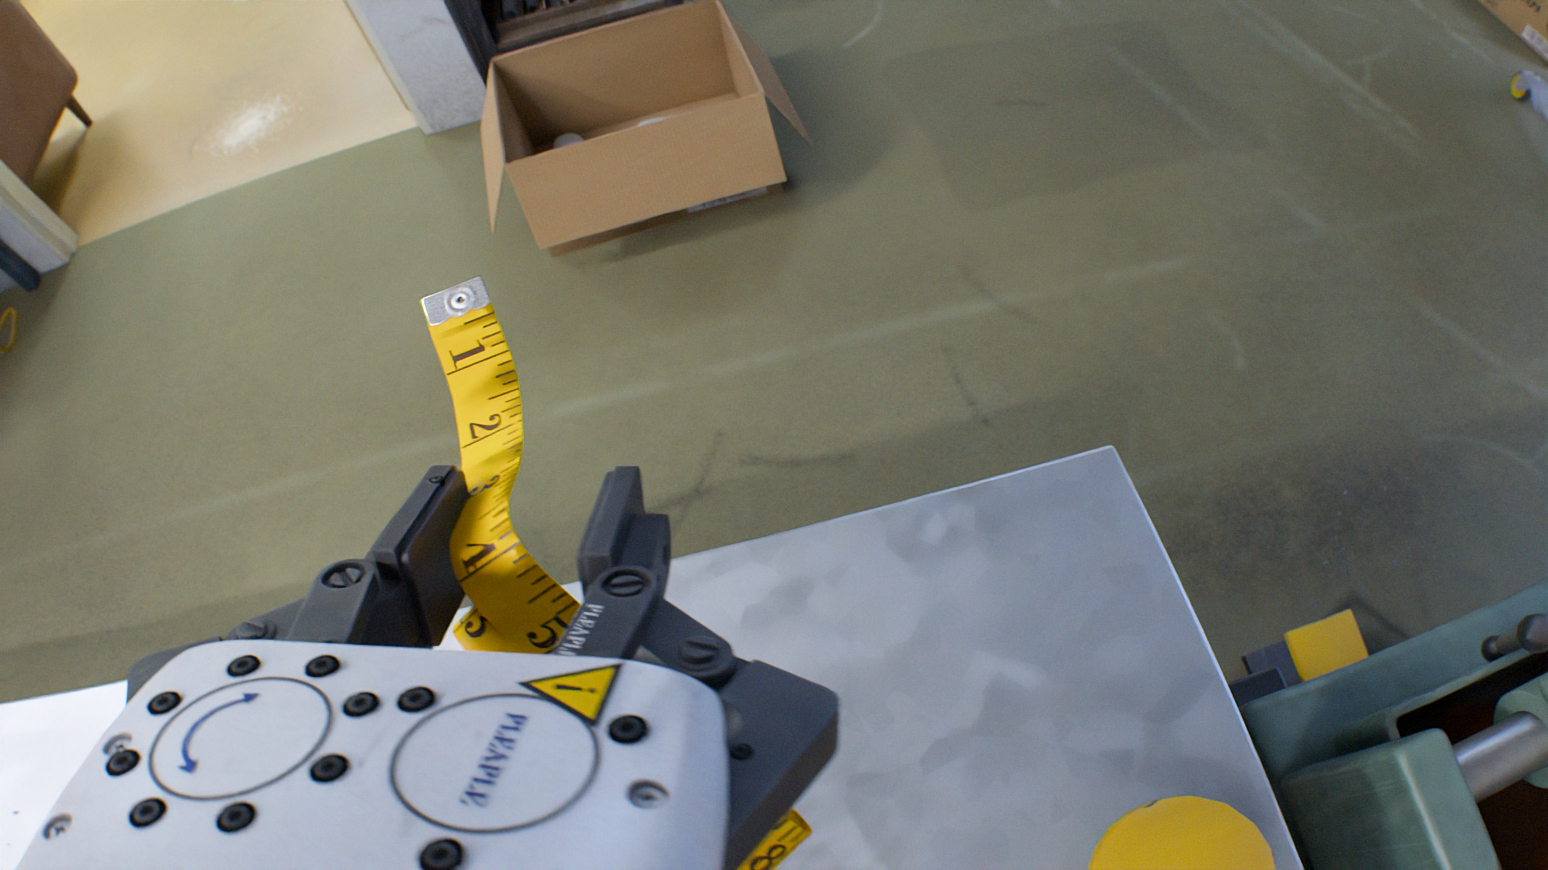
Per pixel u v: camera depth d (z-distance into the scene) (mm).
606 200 1526
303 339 1663
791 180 1718
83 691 413
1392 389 1324
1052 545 401
